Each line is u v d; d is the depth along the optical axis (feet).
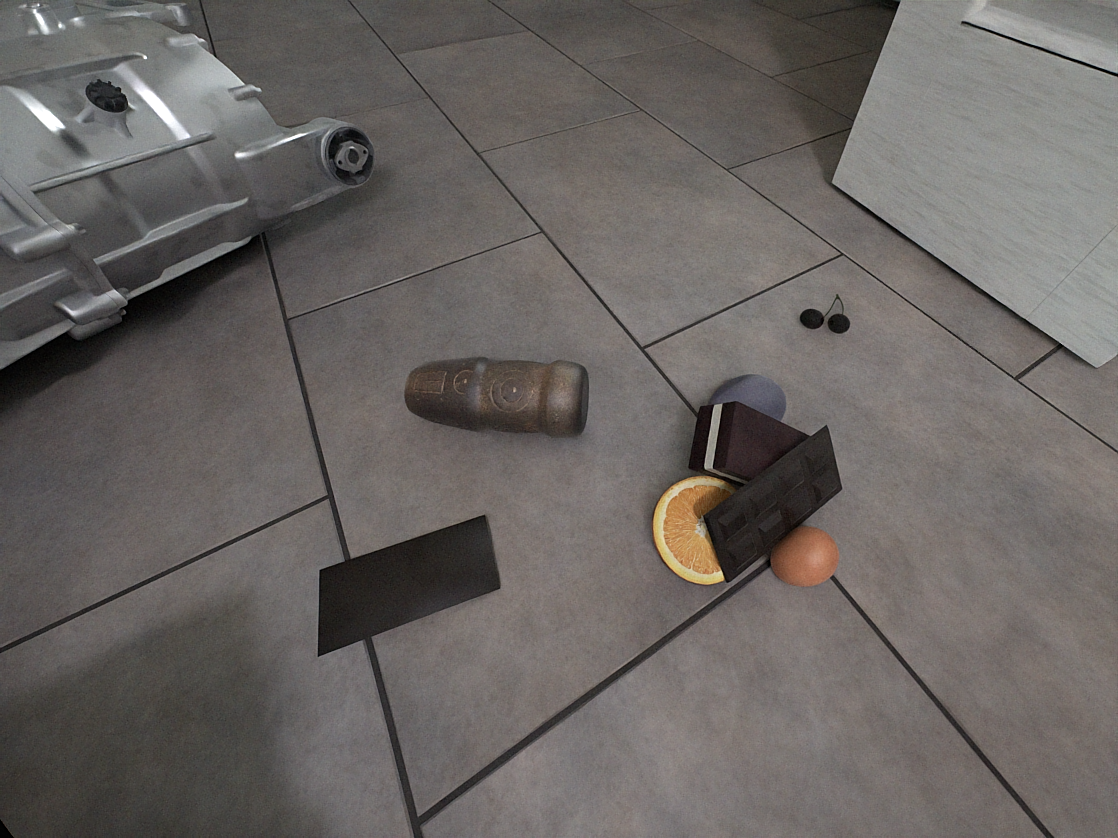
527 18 4.028
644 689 1.115
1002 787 1.023
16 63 1.343
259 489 1.396
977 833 0.978
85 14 1.576
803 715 1.091
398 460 1.465
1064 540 1.357
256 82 3.115
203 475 1.420
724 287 1.985
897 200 2.163
